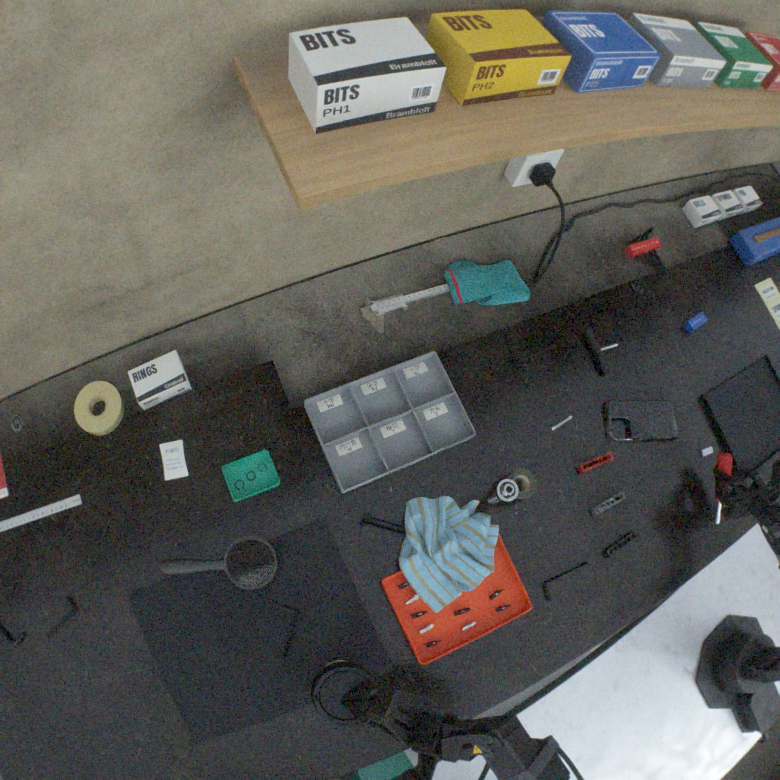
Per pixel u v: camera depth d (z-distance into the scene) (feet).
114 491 2.738
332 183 1.498
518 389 3.253
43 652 2.357
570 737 2.748
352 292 3.322
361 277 3.365
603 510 3.027
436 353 3.182
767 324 3.769
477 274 3.415
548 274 3.568
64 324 2.558
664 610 3.084
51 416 2.813
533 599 2.845
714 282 3.807
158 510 2.744
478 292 3.377
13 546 2.526
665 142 3.497
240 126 1.998
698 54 1.812
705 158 3.998
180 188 2.157
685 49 1.802
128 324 2.869
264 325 3.178
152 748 2.286
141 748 2.274
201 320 3.137
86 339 2.781
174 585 2.611
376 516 2.898
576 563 2.942
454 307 3.381
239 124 1.985
